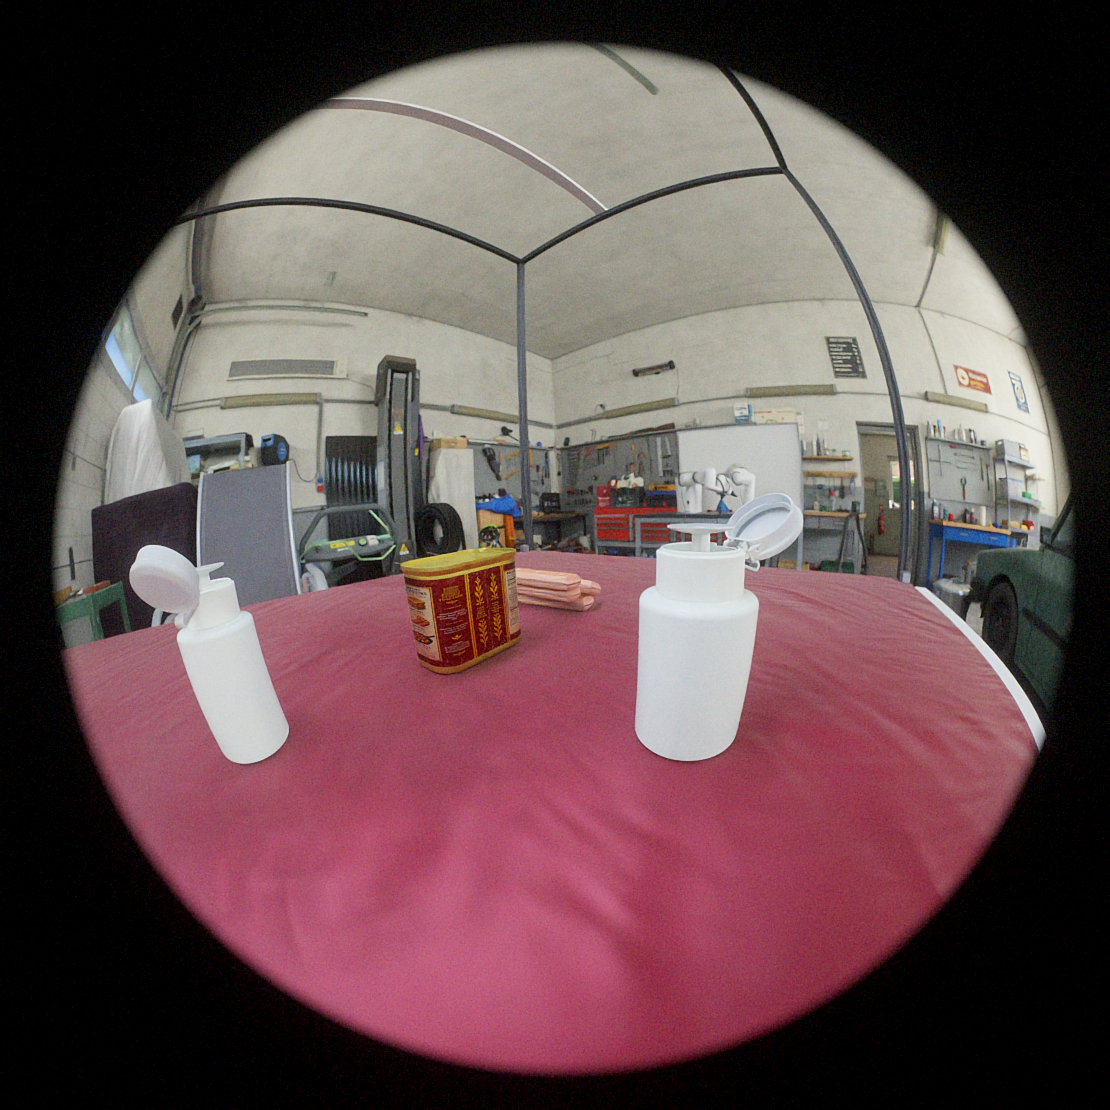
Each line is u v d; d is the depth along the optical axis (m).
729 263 2.280
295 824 0.069
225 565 0.715
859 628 0.224
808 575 0.447
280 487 0.940
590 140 0.855
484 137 0.230
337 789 0.100
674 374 4.061
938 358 1.344
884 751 0.084
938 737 0.065
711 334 3.543
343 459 2.946
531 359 5.053
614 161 1.089
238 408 1.865
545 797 0.114
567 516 5.035
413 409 3.546
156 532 0.592
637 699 0.150
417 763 0.130
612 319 3.961
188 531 0.764
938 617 0.185
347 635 0.298
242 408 1.905
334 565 2.928
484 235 2.026
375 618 0.358
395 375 2.748
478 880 0.070
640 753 0.138
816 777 0.092
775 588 0.396
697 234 1.919
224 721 0.084
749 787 0.101
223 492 0.739
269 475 0.908
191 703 0.110
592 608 0.378
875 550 4.766
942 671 0.110
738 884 0.057
